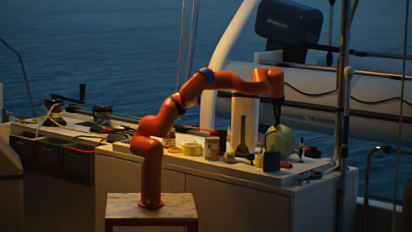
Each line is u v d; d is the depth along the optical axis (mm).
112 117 5260
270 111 5586
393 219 3584
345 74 4020
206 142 4187
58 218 5097
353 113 5161
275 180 3900
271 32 6235
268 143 4238
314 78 5425
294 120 5492
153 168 3873
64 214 5056
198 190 4200
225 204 4102
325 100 5301
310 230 3990
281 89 4007
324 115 5319
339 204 4144
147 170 3875
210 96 5032
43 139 5006
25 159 5044
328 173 4169
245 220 4037
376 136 5161
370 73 5299
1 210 4735
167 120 3899
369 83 5189
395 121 4996
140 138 3919
